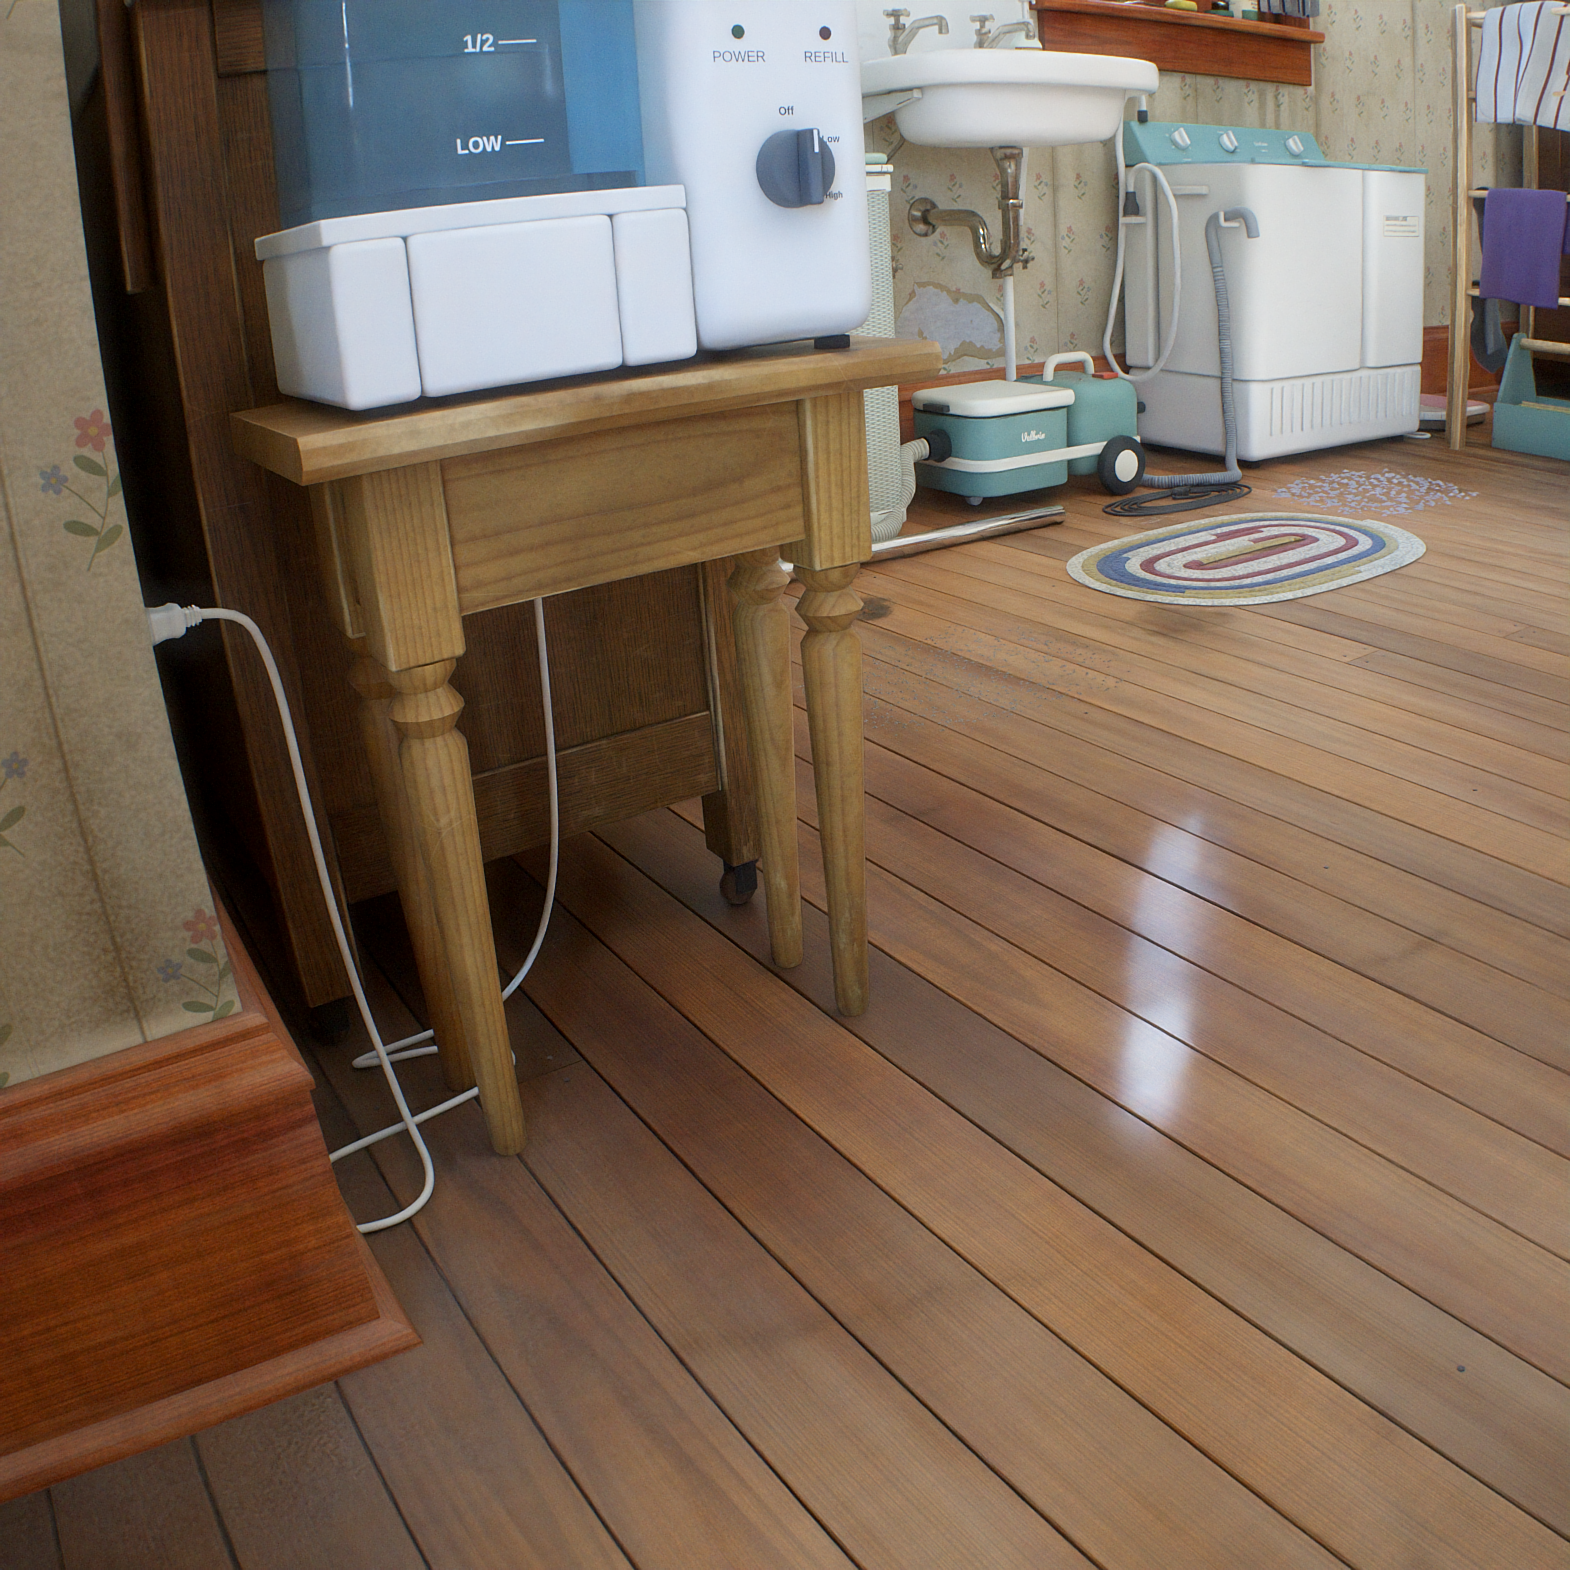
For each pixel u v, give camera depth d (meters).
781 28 0.691
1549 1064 0.848
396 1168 0.833
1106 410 2.488
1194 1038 0.919
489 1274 0.741
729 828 1.093
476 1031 0.805
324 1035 0.959
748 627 0.934
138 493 1.169
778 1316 0.704
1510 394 2.922
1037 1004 0.974
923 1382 0.654
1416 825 1.194
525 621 0.955
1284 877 1.123
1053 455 2.439
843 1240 0.758
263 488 0.814
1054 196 2.734
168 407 0.864
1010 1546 0.556
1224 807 1.257
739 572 0.928
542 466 0.724
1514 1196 0.733
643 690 1.024
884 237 2.123
